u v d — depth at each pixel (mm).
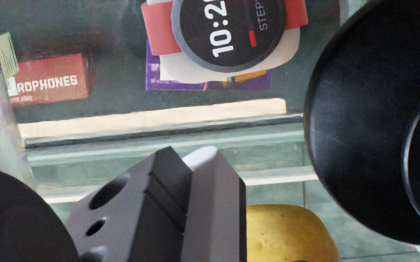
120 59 740
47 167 1323
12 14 733
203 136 747
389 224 279
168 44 247
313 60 723
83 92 668
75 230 73
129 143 758
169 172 76
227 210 73
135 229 61
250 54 235
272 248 262
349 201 280
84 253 65
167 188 73
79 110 762
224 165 82
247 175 558
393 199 268
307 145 286
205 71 253
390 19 254
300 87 734
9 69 502
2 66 484
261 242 264
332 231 1320
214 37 234
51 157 753
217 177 77
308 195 1299
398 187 262
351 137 264
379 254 1328
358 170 268
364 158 264
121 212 68
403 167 228
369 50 256
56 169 1323
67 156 751
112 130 767
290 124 751
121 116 760
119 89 751
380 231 285
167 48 248
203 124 756
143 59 738
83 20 729
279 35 233
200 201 74
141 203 66
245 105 745
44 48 742
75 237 71
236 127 754
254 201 1312
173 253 65
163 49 249
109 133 768
